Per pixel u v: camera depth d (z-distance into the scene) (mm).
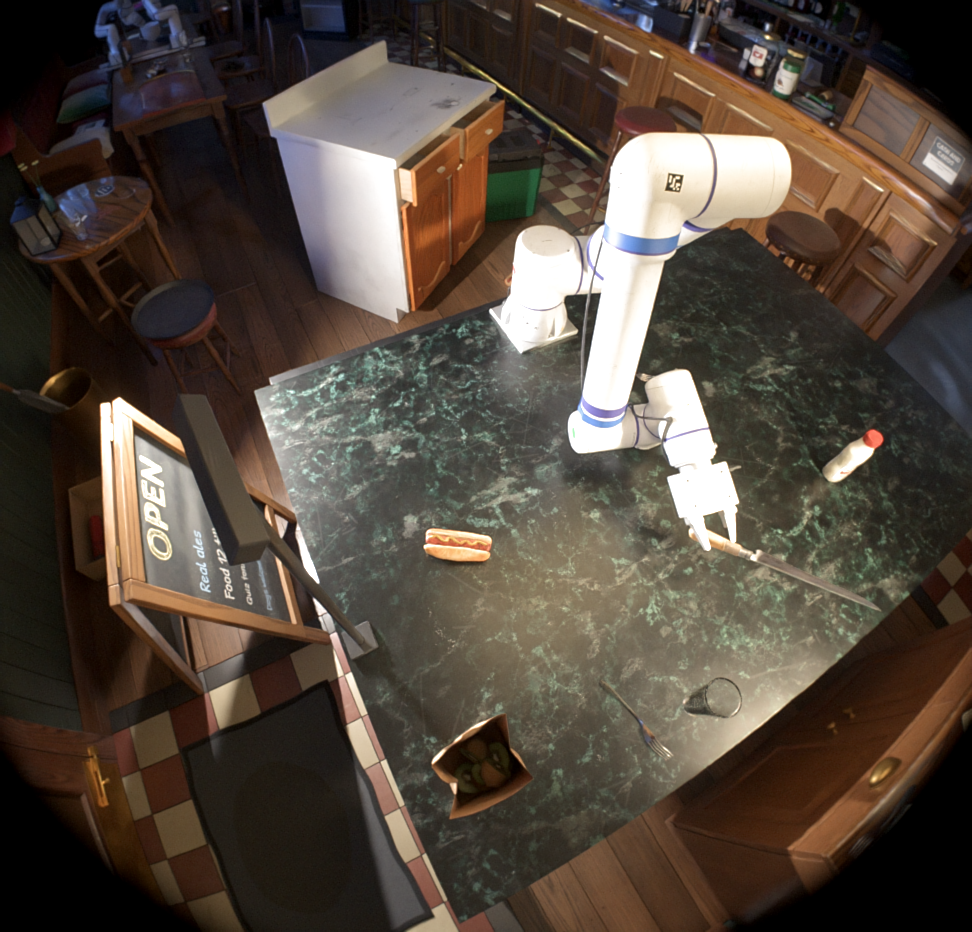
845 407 1406
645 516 1198
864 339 1573
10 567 1399
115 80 2831
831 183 2119
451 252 2677
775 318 1606
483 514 1189
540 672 998
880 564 1134
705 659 1015
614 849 1402
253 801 1441
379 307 2594
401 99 2138
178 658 1353
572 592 1092
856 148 1881
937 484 1264
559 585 1100
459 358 1463
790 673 997
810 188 2246
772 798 1113
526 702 966
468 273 2859
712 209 769
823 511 1214
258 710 1600
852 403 1415
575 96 3440
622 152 751
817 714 1474
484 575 1108
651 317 1583
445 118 2034
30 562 1520
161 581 1063
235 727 1562
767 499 1230
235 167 2982
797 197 2299
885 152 1816
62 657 1472
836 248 1907
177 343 1942
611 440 1134
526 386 1411
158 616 1245
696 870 1342
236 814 1415
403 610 1060
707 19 2408
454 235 2574
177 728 1548
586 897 1326
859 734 1111
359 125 1986
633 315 903
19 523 1543
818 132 1992
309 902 1290
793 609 1075
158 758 1490
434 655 1012
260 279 2791
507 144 2810
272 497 2044
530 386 1412
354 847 1387
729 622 1059
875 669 1460
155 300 2024
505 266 2903
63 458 2006
